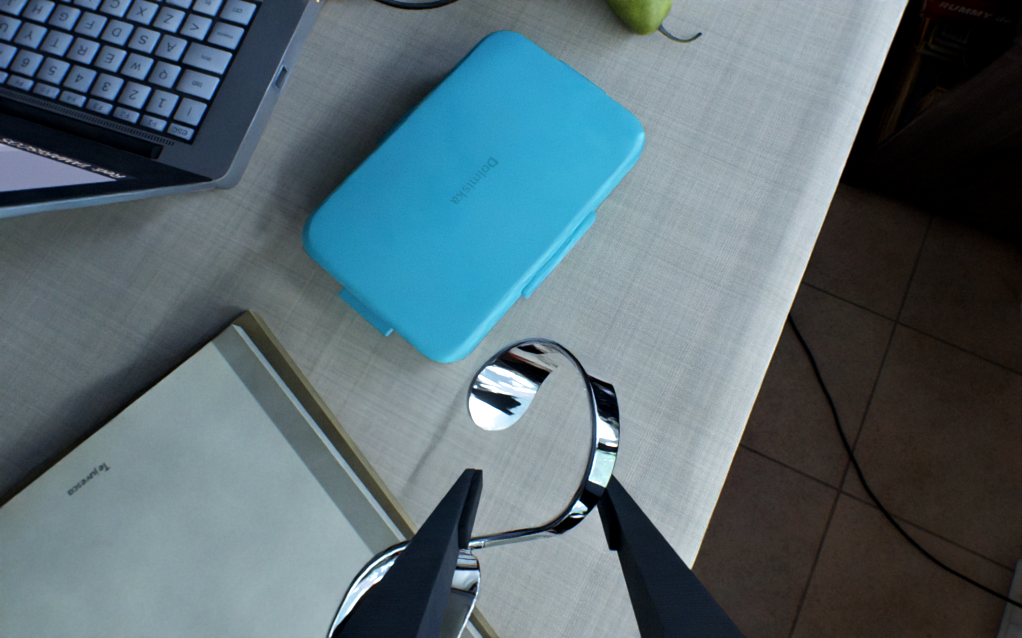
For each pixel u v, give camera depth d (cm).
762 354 29.7
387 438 29.4
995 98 79.6
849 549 97.5
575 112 29.5
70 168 26.0
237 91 32.6
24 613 26.1
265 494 27.1
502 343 30.3
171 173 29.7
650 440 28.9
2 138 27.6
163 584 26.3
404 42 34.6
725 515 99.2
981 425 101.5
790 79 33.3
